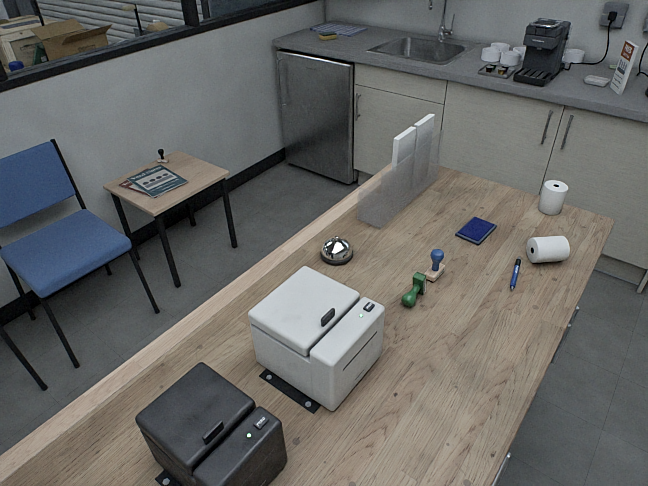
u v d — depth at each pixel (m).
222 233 2.827
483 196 1.418
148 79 2.421
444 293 1.089
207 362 0.949
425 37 2.868
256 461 0.675
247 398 0.725
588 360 2.003
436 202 1.399
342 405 0.861
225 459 0.651
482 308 1.047
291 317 0.839
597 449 1.683
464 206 1.377
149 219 2.755
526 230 1.275
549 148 2.241
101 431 0.830
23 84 1.949
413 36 2.893
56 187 2.071
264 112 3.207
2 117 1.939
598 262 2.440
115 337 2.186
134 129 2.463
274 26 2.990
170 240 2.785
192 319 1.045
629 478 1.594
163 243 2.271
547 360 0.927
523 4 2.518
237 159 3.163
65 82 2.094
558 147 2.212
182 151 2.769
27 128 2.035
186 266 2.588
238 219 2.941
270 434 0.683
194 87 2.671
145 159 2.584
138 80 2.378
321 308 0.855
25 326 2.255
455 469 0.759
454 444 0.794
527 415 1.805
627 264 2.347
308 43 2.833
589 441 1.709
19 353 1.821
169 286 2.461
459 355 0.945
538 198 1.401
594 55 2.429
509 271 1.143
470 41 2.782
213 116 2.861
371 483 0.746
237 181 3.233
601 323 2.168
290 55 2.908
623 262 2.355
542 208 1.335
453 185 1.474
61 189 2.089
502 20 2.627
